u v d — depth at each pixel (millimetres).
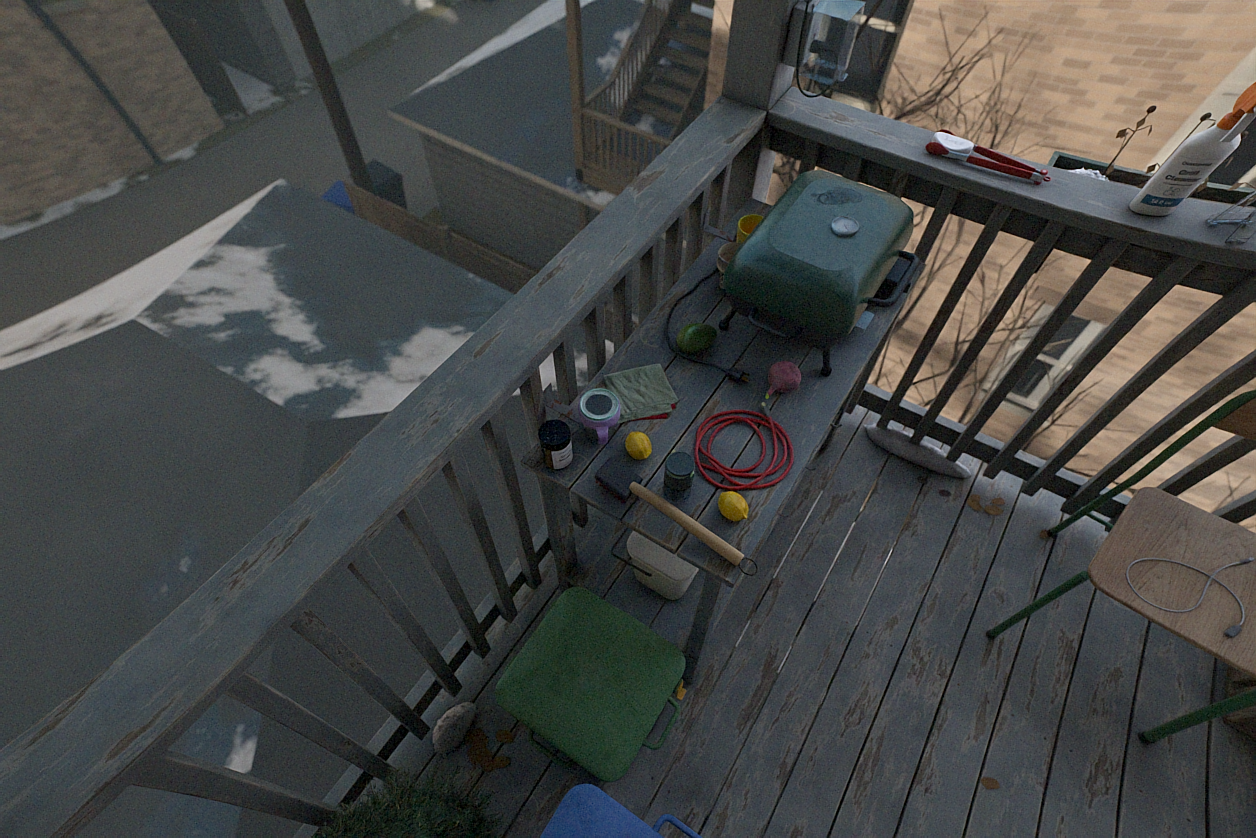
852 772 1956
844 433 2572
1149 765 1985
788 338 1525
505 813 1867
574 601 1738
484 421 1306
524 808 1873
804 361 1668
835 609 2193
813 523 2360
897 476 2472
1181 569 1805
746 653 2110
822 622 2168
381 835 1180
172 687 1008
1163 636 2179
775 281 1493
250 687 1135
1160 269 1696
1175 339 1772
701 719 2003
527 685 1621
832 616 2180
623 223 1590
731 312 1672
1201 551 1835
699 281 1806
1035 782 1942
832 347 1694
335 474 1204
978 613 2197
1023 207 1676
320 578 1100
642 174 1691
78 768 961
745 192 2064
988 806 1905
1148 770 1979
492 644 2112
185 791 1133
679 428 1550
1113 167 1736
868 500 2415
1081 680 2095
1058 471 2290
